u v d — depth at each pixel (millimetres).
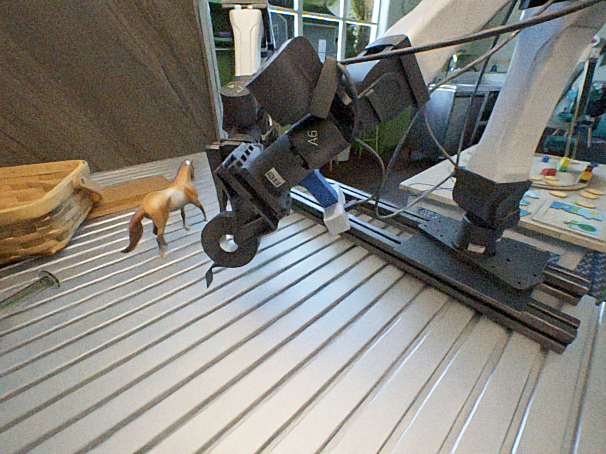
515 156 347
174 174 955
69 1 773
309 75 251
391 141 3781
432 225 529
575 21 268
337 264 514
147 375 339
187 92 1071
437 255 462
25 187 670
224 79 2433
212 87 1090
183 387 318
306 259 528
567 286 417
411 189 1355
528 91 310
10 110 780
